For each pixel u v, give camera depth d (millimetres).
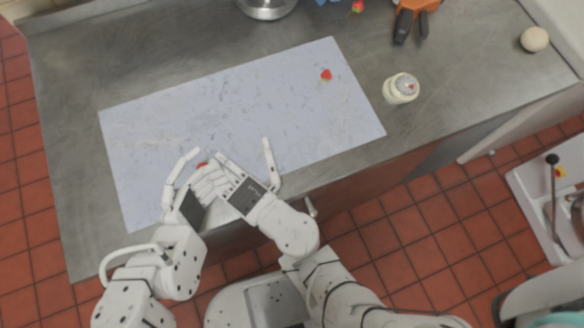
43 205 1601
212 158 748
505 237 1616
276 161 794
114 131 808
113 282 500
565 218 1412
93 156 786
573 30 976
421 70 896
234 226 897
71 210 742
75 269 700
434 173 1717
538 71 908
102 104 833
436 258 1573
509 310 221
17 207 1593
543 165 1468
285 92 858
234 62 887
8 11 851
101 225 733
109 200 752
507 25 960
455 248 1591
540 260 1582
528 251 1595
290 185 777
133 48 893
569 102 1285
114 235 726
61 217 736
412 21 953
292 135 818
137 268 505
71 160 781
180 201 630
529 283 206
